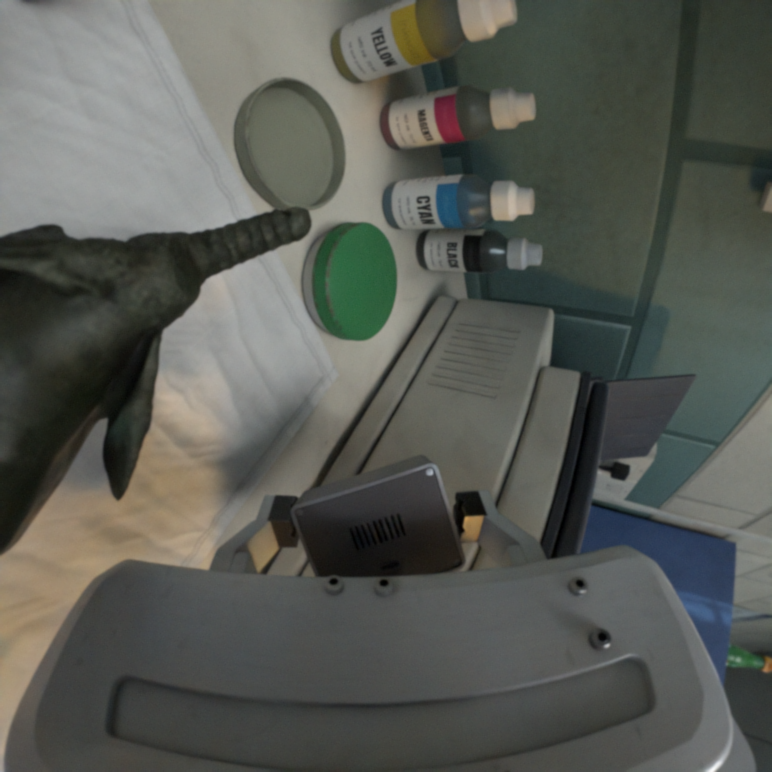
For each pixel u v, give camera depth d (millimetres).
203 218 125
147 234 52
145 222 104
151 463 128
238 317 155
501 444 209
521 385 233
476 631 77
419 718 59
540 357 246
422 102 183
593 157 234
